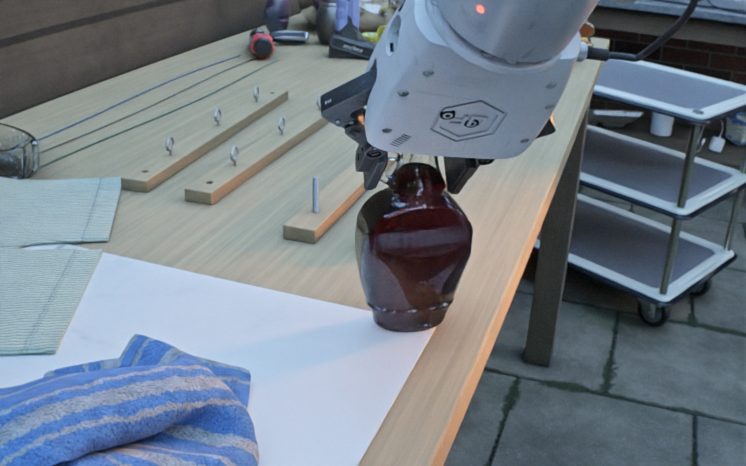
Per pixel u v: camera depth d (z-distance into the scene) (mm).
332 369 517
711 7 2671
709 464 1647
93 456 361
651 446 1707
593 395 1884
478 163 489
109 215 733
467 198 804
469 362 531
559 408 1836
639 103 1924
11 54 1069
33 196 771
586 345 2093
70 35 1181
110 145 935
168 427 397
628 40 3482
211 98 1139
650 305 2152
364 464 435
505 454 1683
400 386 502
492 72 375
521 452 1689
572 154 1750
